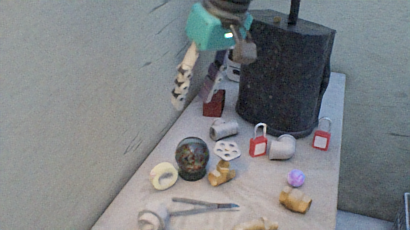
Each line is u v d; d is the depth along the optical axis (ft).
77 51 1.904
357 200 5.219
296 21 3.051
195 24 1.780
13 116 1.579
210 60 4.134
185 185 2.687
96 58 2.073
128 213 2.441
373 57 4.245
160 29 2.781
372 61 4.269
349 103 4.586
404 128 4.531
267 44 2.965
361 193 5.145
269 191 2.664
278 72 2.974
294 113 3.091
